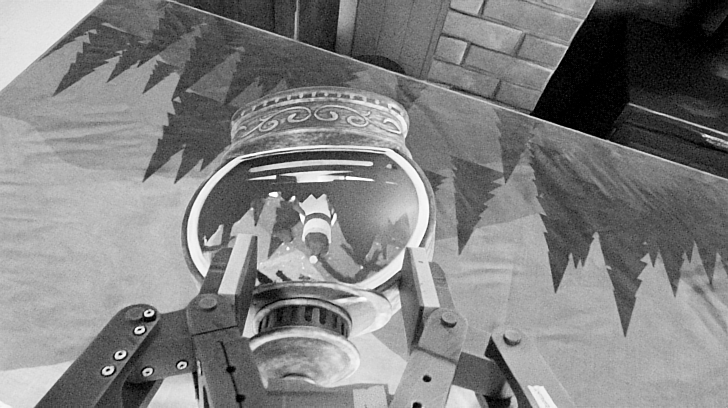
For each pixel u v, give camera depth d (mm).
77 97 715
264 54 823
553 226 707
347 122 254
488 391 152
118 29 806
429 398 120
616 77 1395
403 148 253
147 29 816
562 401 130
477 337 155
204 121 723
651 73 1297
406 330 177
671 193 777
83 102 711
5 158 641
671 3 1422
